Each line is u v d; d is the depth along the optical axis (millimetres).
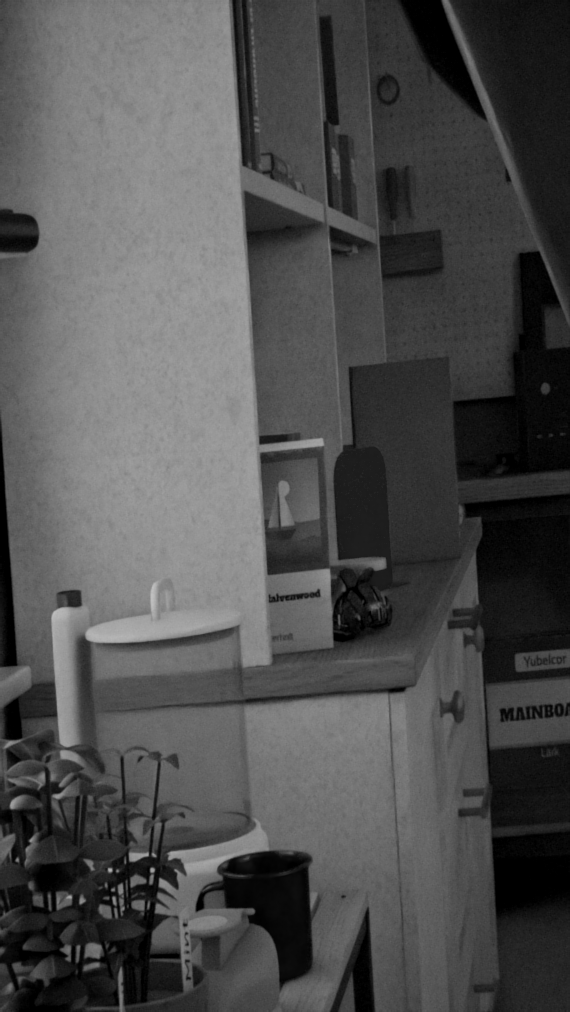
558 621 5169
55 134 2276
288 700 2273
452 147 5121
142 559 2287
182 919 1464
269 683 2269
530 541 5168
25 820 2383
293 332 3057
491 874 3813
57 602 2092
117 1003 1474
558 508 4507
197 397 2270
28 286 2289
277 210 2667
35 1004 1297
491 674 5019
